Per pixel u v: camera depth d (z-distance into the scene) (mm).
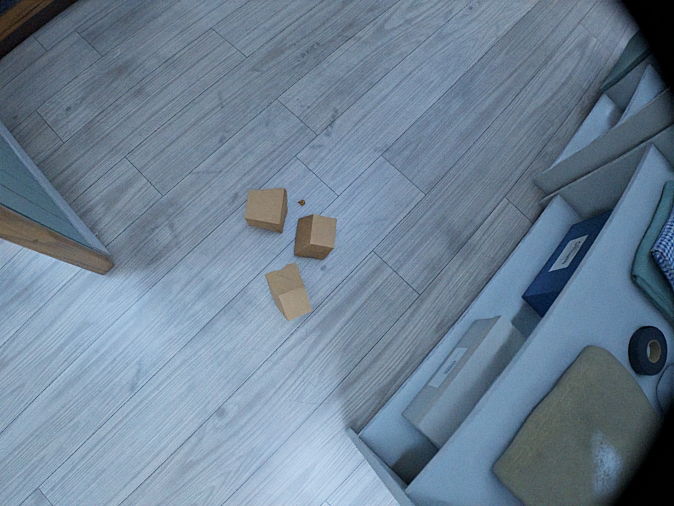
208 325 997
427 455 851
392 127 1146
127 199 1072
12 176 776
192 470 912
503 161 1132
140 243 1043
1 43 1139
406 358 990
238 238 1053
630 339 584
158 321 996
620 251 623
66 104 1141
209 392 958
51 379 952
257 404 954
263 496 902
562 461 486
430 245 1063
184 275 1026
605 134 817
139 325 992
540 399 562
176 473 909
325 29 1227
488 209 1093
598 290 606
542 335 586
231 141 1121
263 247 1049
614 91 1072
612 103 1101
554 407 513
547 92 1201
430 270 1046
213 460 920
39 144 1107
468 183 1110
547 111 1182
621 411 502
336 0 1260
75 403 940
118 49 1192
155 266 1029
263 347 987
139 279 1020
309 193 1090
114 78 1165
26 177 889
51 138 1112
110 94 1151
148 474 906
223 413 947
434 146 1135
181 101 1149
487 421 554
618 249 624
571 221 997
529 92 1197
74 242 834
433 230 1073
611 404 505
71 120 1127
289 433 940
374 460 693
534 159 1138
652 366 551
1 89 1152
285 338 994
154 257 1035
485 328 832
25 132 1116
